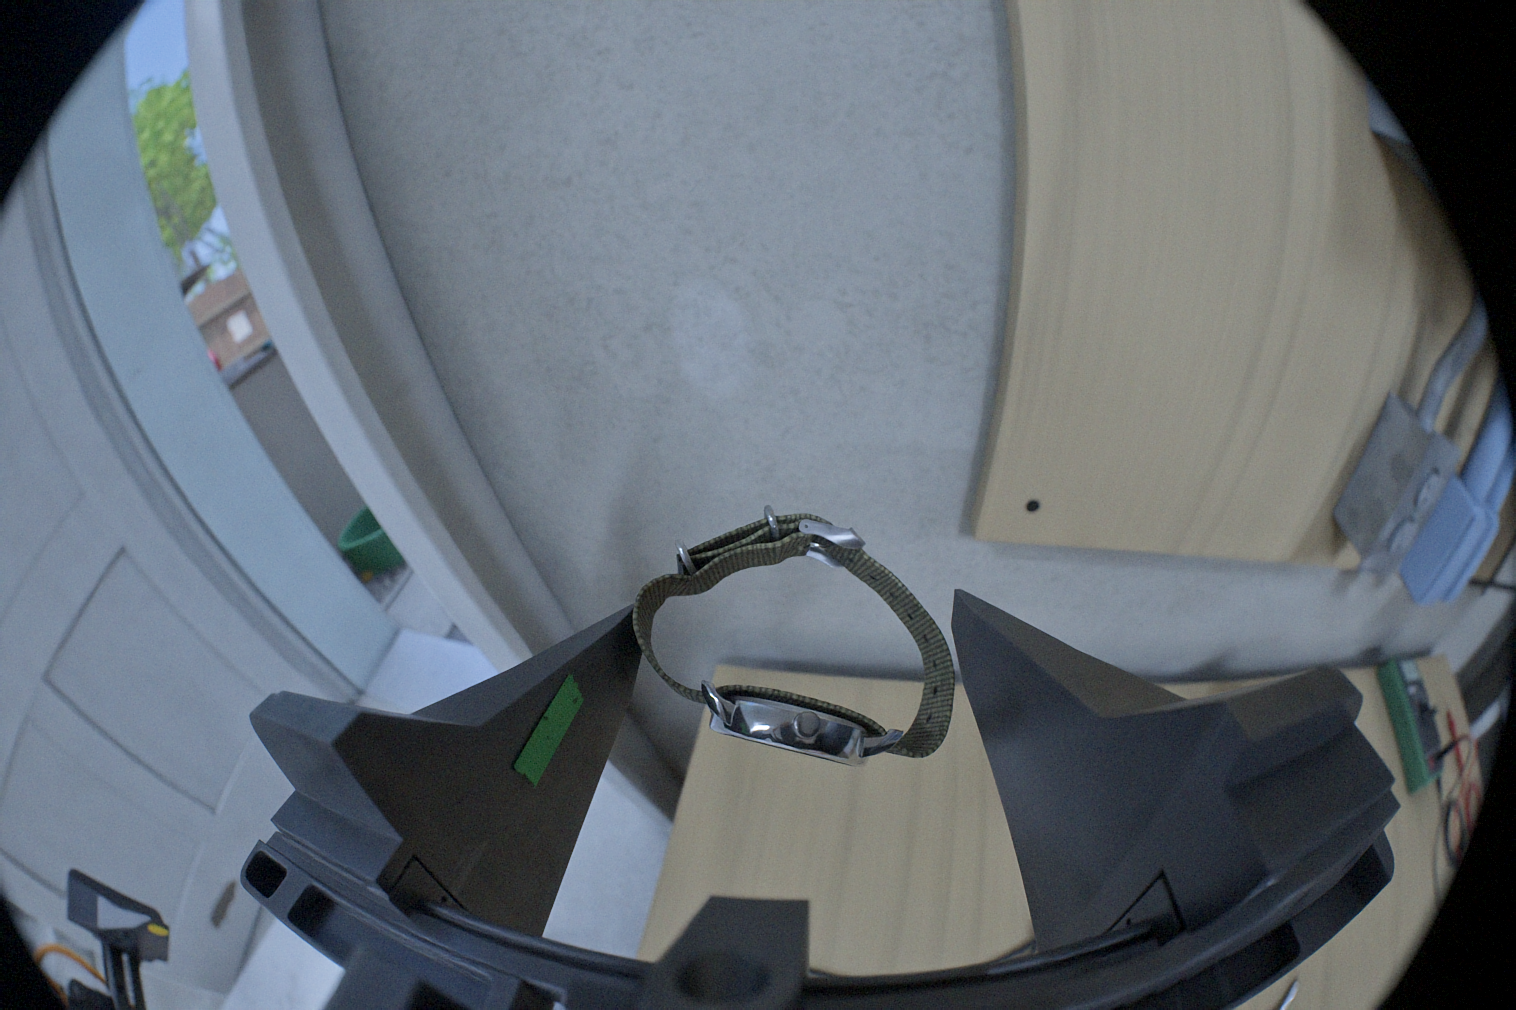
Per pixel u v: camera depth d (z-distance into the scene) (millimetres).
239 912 557
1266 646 270
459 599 304
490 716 67
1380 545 100
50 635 249
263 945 222
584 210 192
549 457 316
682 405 266
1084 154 109
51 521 261
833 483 282
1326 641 234
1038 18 74
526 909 68
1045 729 62
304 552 922
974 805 288
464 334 255
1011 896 235
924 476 263
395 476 231
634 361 251
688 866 294
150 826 407
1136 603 285
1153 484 200
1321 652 246
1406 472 72
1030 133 112
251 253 129
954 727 333
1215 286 118
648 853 776
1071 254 141
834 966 230
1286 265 89
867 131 144
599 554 381
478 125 159
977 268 174
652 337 239
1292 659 268
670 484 311
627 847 787
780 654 427
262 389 1108
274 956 217
